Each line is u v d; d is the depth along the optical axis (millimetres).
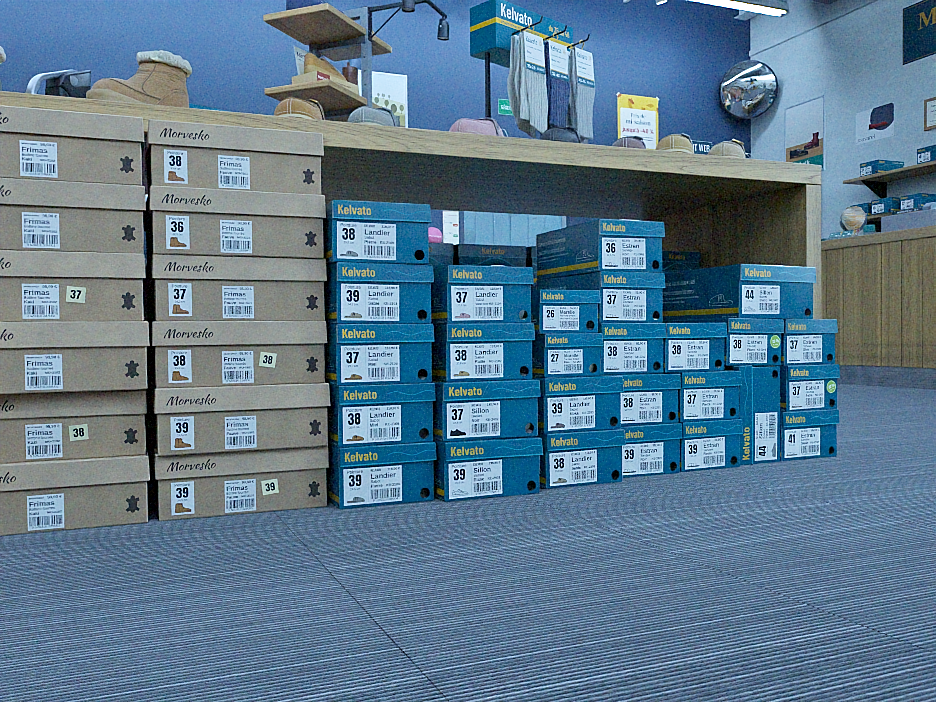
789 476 1925
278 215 1584
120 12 6725
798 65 8563
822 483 1831
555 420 1811
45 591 1108
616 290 1932
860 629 932
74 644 913
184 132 1529
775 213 2424
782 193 2397
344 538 1381
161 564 1234
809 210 2319
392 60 7614
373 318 1638
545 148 1996
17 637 937
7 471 1423
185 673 831
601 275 1912
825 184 8271
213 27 7004
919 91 7291
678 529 1417
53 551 1318
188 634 940
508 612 1002
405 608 1022
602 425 1858
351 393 1616
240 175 1571
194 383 1539
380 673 825
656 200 2573
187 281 1533
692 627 944
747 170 2232
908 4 7373
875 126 7712
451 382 1693
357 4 7478
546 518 1514
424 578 1147
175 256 1520
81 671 839
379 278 1636
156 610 1025
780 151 8818
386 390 1644
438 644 901
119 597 1078
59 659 871
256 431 1572
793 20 8613
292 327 1602
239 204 1555
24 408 1445
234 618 992
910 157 7386
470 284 1720
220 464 1560
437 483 1704
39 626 972
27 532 1440
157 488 1554
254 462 1583
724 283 2148
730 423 2047
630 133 8615
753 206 2506
